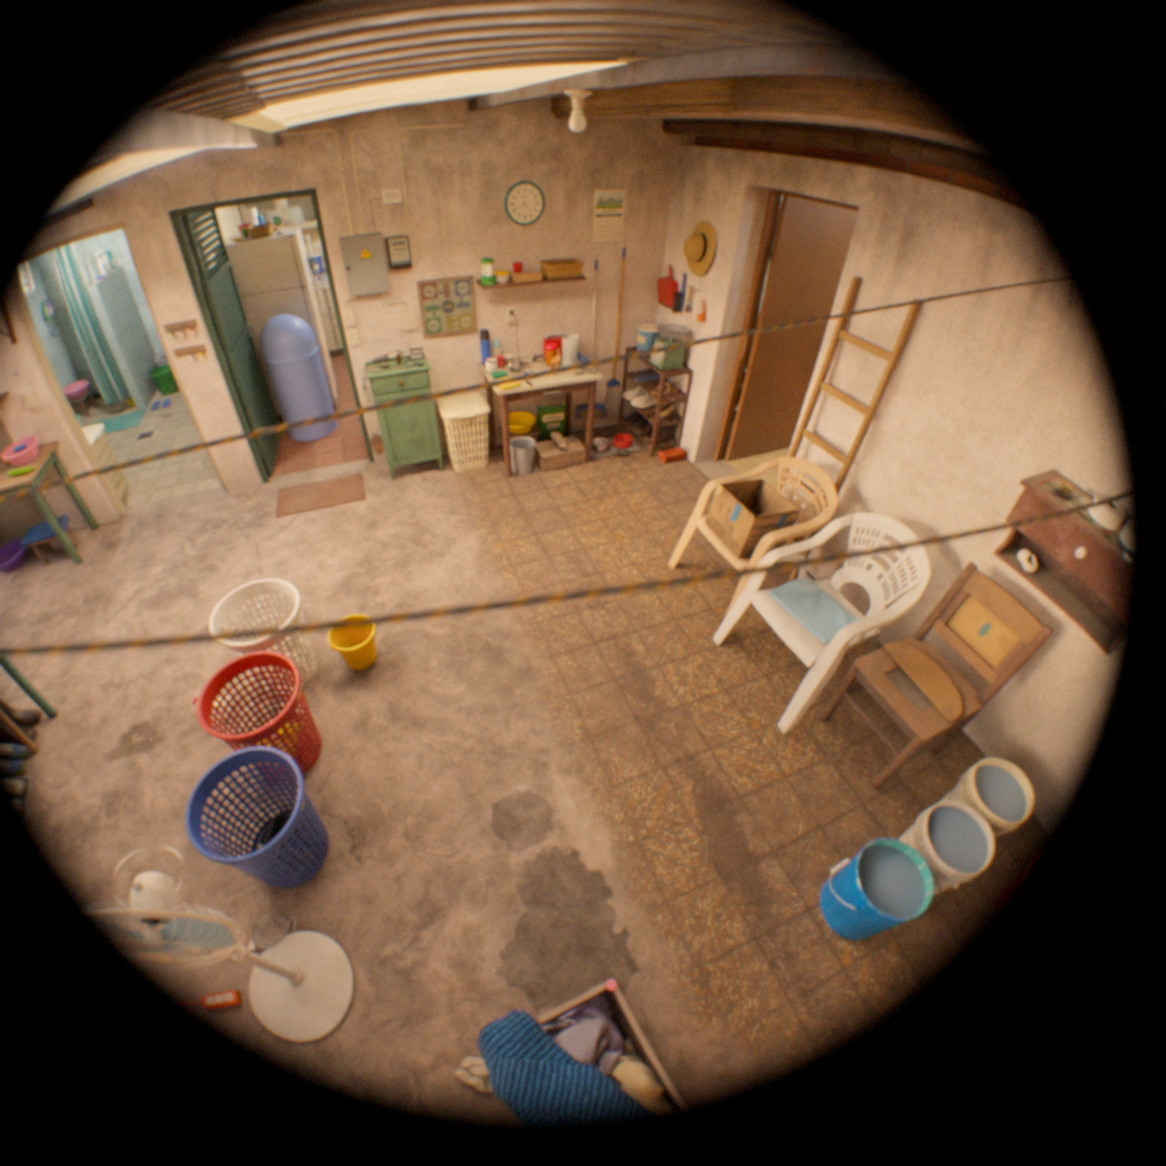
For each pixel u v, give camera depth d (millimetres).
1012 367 1792
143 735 2330
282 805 2025
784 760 2266
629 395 4416
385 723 2431
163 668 2645
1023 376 1757
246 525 3611
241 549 3409
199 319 3095
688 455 4250
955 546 2223
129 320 5036
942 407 2138
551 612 2971
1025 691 1981
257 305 4217
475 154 3058
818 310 3591
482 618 2938
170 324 3033
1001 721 2113
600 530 3547
